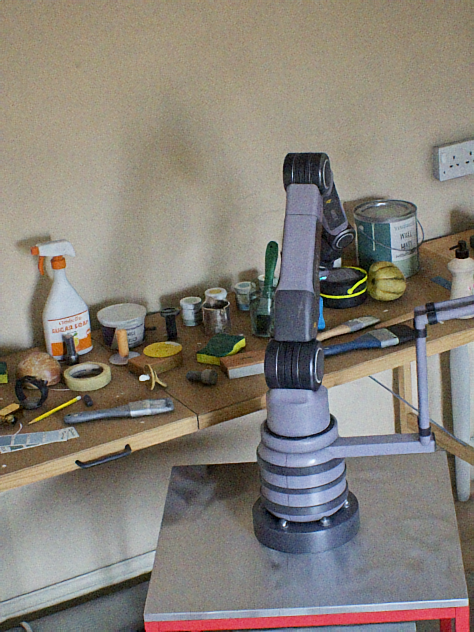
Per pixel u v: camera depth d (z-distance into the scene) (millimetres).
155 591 2740
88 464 2955
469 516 4107
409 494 2997
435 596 2644
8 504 3596
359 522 2890
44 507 3648
